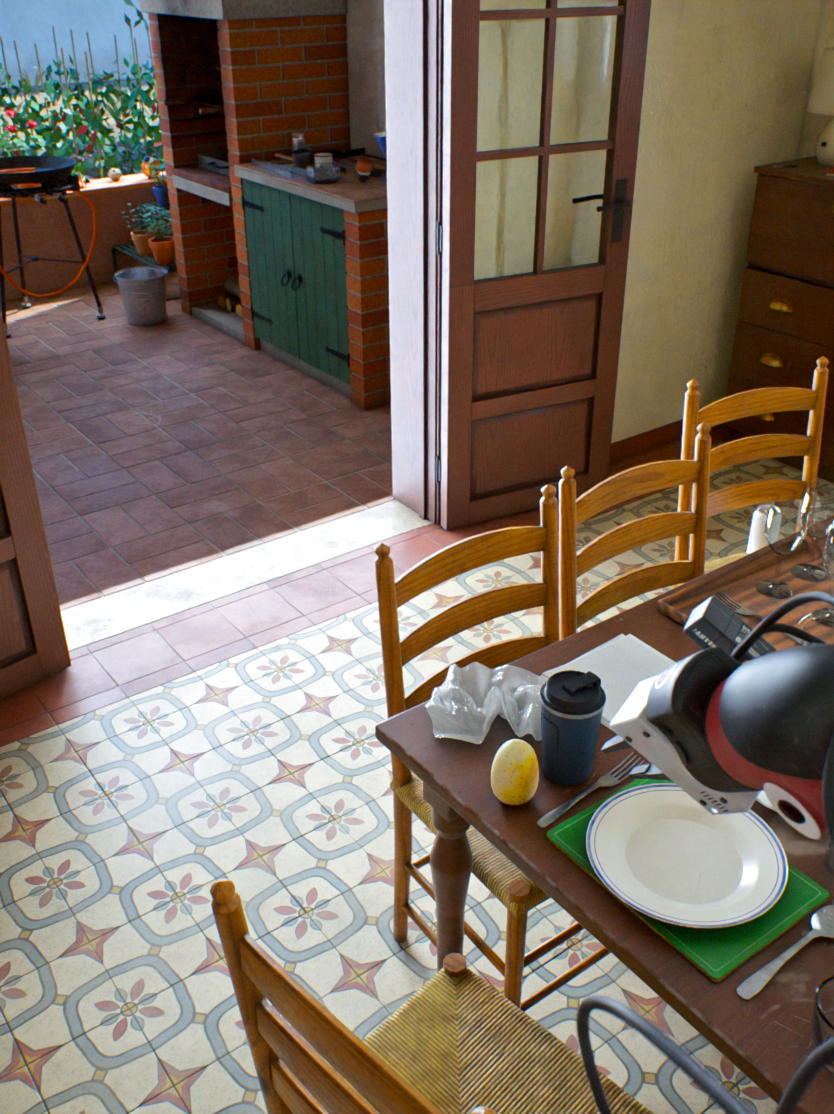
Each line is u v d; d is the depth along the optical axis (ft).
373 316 15.030
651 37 11.538
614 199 11.342
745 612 6.191
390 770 8.804
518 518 12.626
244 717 9.417
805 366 13.043
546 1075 4.854
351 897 7.637
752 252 13.171
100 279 21.395
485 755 5.161
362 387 15.447
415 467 12.479
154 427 15.068
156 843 8.108
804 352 12.996
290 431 14.934
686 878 4.431
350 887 7.718
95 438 14.749
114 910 7.548
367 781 8.690
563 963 7.132
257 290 17.192
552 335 11.775
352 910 7.534
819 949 4.158
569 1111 4.705
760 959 4.119
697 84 12.218
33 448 14.469
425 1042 5.004
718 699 2.387
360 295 14.794
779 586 6.464
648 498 13.055
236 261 19.676
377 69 16.276
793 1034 3.837
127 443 14.594
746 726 2.210
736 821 4.659
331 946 7.266
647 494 13.150
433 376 11.644
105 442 14.646
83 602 11.083
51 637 9.781
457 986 5.269
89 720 9.396
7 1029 6.727
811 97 12.482
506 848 4.672
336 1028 3.488
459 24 9.779
